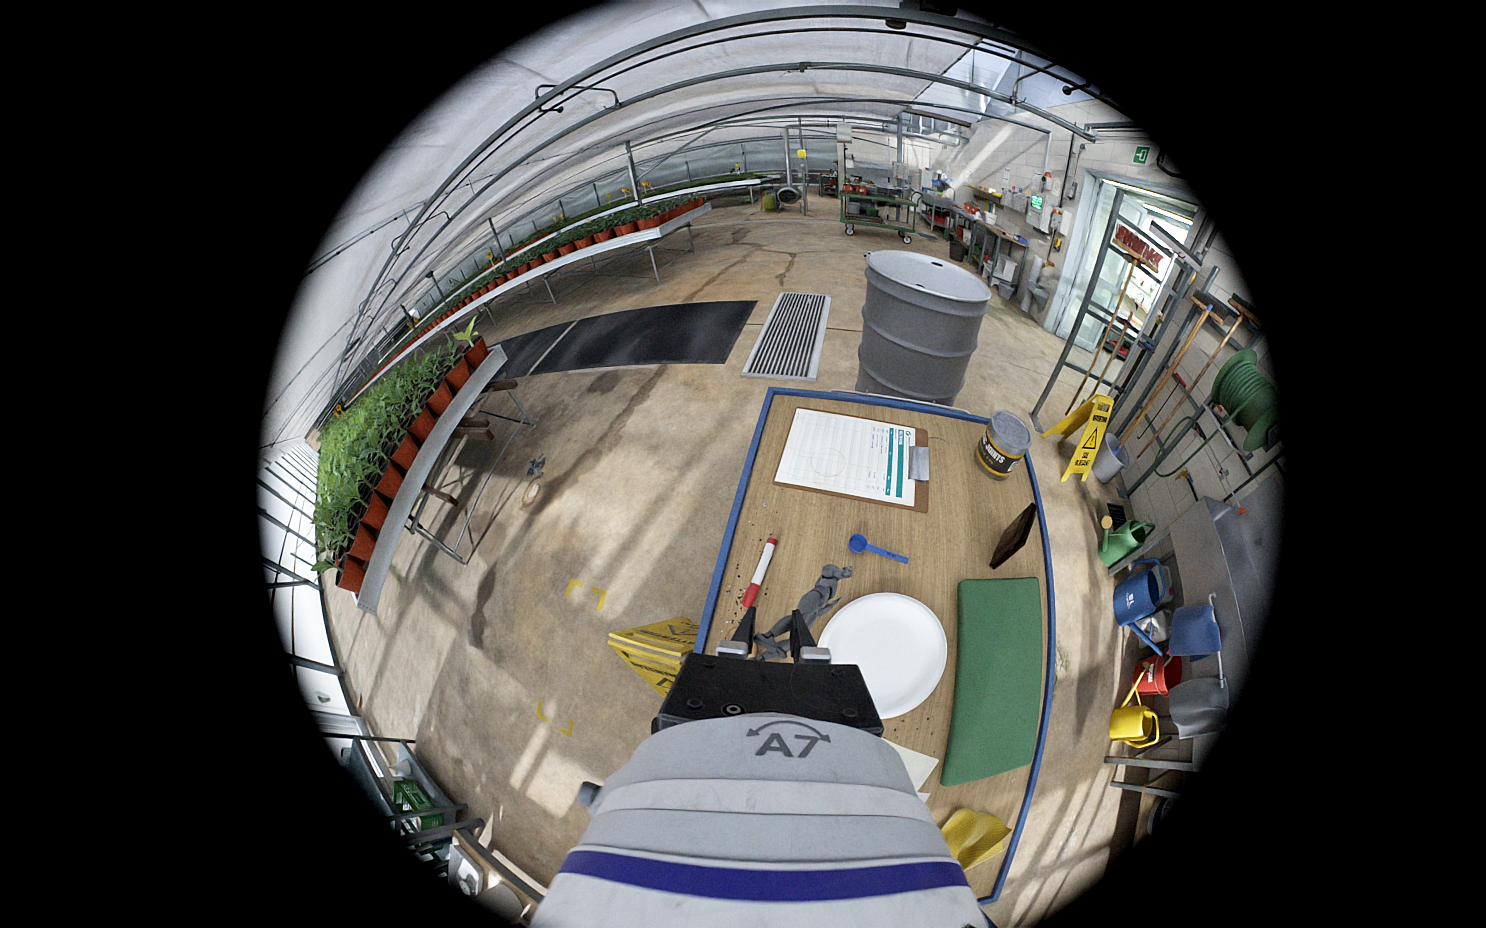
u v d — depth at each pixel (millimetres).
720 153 9091
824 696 122
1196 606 369
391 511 784
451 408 1167
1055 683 912
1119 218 461
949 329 1196
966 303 1074
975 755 330
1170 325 694
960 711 387
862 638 509
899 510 638
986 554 566
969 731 361
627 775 55
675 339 2465
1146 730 411
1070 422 1466
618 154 4762
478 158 961
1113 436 1375
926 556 580
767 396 819
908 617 514
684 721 98
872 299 1350
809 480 685
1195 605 389
